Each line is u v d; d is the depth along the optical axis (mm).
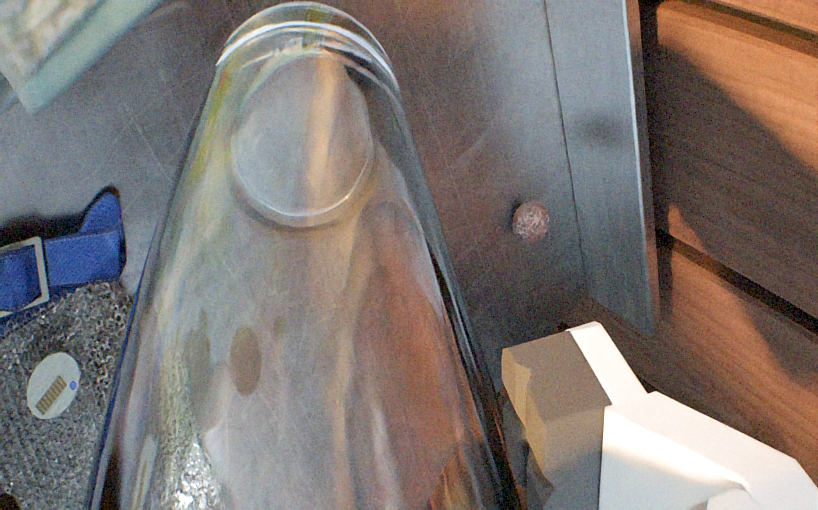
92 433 252
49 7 161
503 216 427
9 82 165
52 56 170
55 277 218
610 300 509
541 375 84
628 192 423
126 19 186
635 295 480
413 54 330
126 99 227
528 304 479
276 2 263
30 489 241
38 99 171
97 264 232
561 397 81
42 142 204
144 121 237
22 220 207
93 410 249
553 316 507
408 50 327
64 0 165
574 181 461
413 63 332
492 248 430
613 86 380
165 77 237
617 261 474
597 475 85
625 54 359
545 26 393
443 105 358
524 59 390
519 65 389
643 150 400
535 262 468
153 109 238
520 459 93
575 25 375
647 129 396
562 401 80
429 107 351
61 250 217
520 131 411
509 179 419
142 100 233
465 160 385
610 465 83
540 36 393
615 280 489
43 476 246
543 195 449
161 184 253
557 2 375
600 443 83
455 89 360
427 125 355
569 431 80
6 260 194
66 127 210
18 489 227
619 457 81
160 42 230
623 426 79
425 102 348
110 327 254
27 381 227
